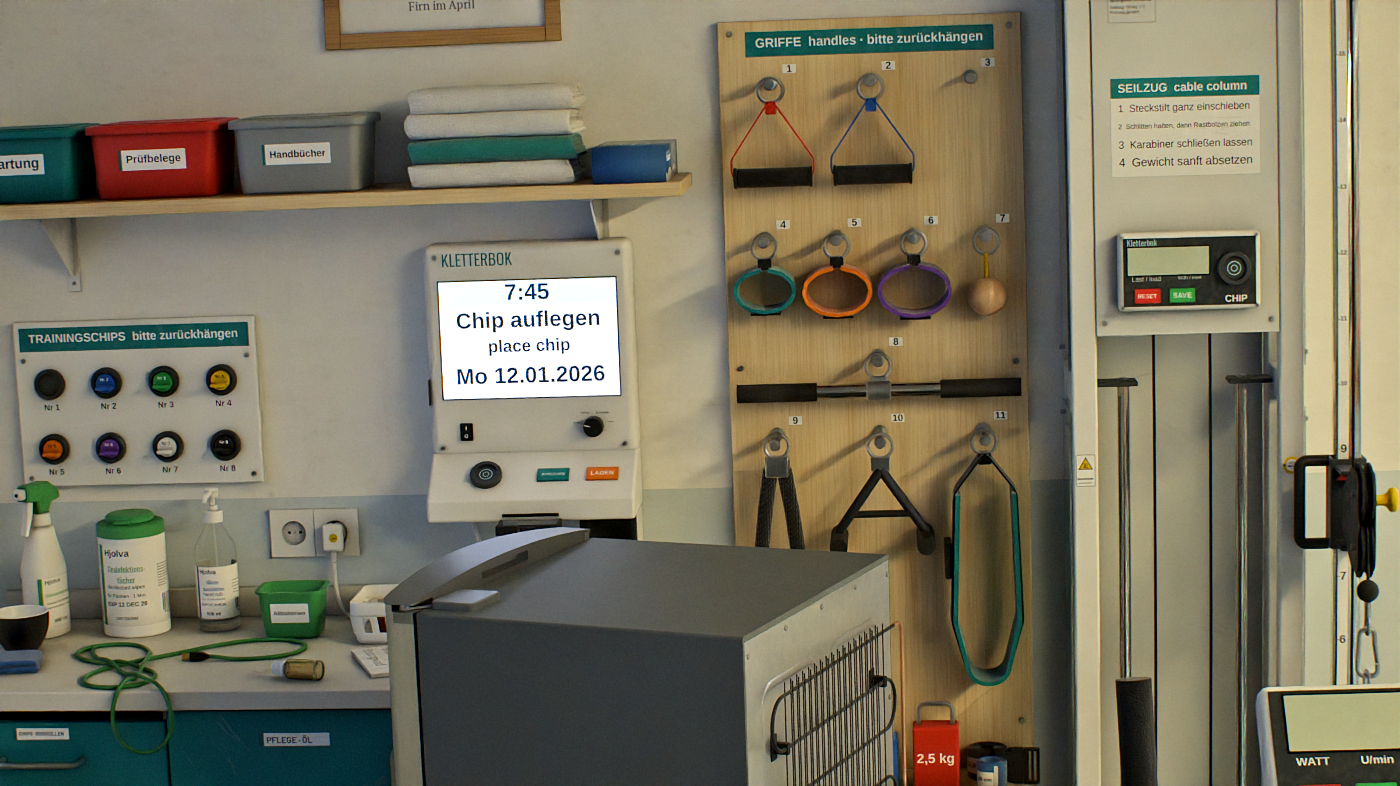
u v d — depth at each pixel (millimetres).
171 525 4441
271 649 4196
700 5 4243
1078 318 4067
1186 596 4306
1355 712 2535
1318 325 4243
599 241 4244
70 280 4384
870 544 4332
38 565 4295
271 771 3970
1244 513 4174
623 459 4272
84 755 3990
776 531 4341
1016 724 4359
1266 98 3992
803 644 3325
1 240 4390
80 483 4422
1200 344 4242
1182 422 4263
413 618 3349
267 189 4139
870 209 4250
